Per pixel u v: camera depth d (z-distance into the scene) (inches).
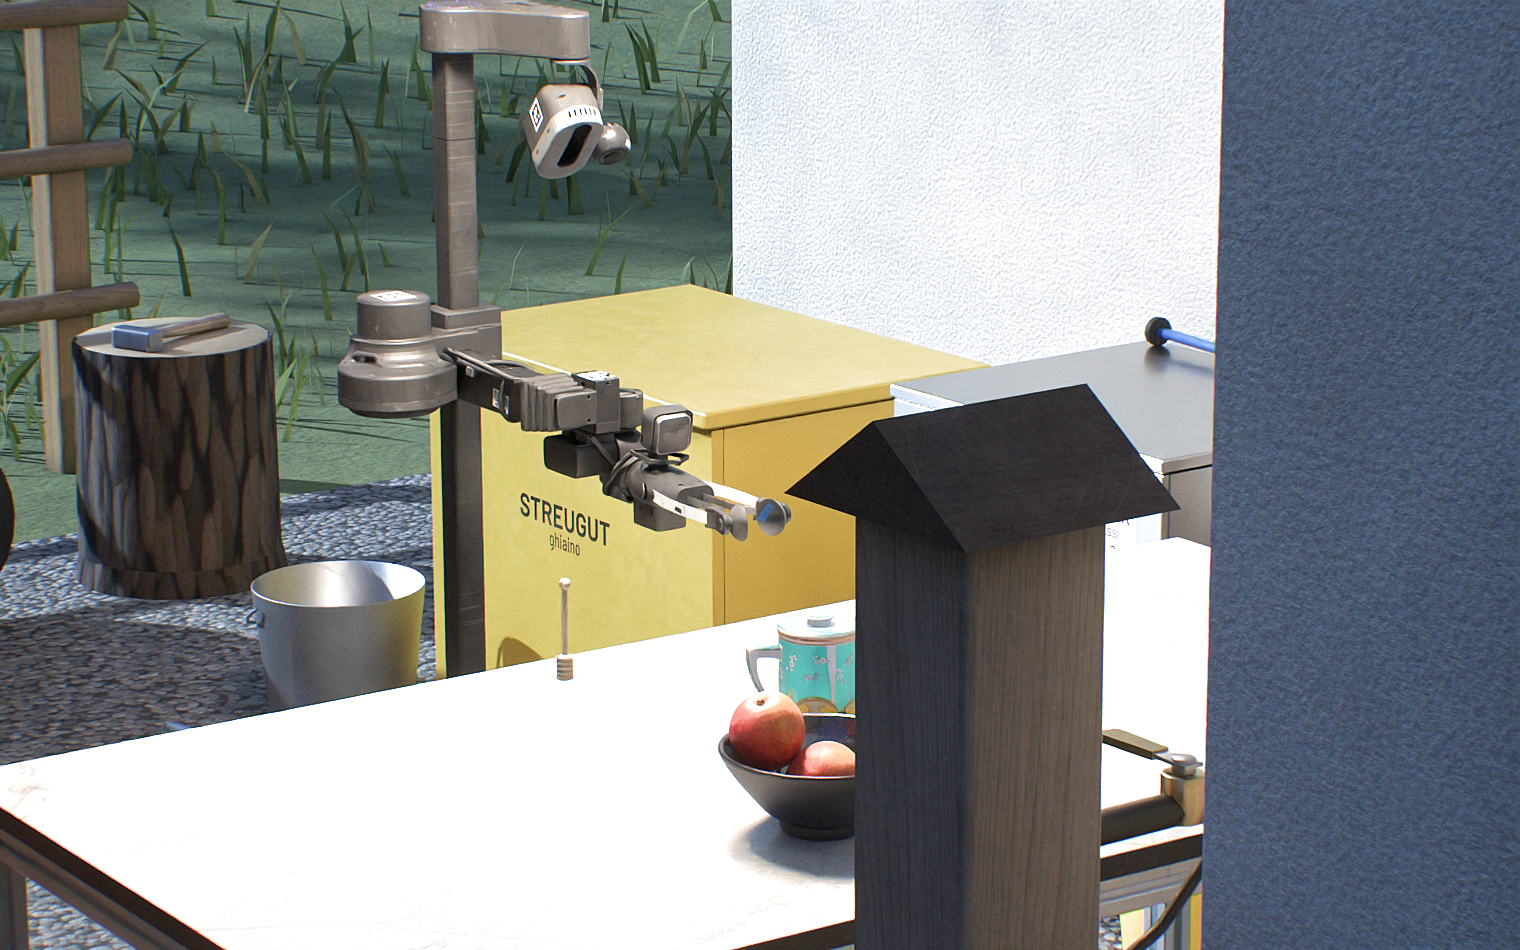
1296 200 92.42
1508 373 87.80
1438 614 90.63
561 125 173.93
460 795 152.40
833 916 139.35
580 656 170.43
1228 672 96.71
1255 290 93.98
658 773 154.89
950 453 105.08
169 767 155.93
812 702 159.55
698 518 166.82
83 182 320.87
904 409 225.46
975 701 105.54
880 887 109.68
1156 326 234.94
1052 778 107.75
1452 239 88.58
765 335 252.57
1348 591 92.90
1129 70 238.36
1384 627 92.11
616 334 253.05
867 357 246.06
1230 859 97.66
